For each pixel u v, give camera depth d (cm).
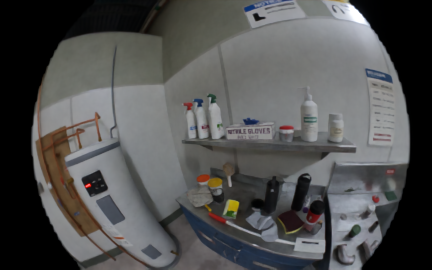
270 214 48.6
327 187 44.1
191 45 76.2
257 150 70.7
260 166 72.4
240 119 72.0
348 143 21.8
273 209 47.6
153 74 106.8
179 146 133.2
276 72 48.4
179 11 67.3
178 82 101.0
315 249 18.1
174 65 98.1
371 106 16.5
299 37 31.3
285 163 60.6
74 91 30.9
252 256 39.0
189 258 73.6
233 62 61.2
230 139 55.3
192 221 71.2
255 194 65.9
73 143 38.1
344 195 33.6
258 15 36.4
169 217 128.4
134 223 49.3
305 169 52.8
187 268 59.9
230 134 54.5
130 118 92.6
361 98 20.8
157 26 102.3
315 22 19.3
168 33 90.2
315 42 27.1
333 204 33.7
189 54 81.0
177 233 110.0
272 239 32.3
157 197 117.9
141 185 102.4
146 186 107.5
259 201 57.6
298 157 54.4
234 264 64.7
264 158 69.0
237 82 64.8
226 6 42.6
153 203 112.0
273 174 67.6
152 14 87.1
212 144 59.4
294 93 46.6
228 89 70.3
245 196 66.0
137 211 56.7
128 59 74.9
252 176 77.9
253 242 34.6
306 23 23.4
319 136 36.1
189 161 128.2
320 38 23.7
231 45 57.0
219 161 95.9
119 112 81.3
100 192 33.2
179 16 70.5
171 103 119.1
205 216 55.4
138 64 87.4
